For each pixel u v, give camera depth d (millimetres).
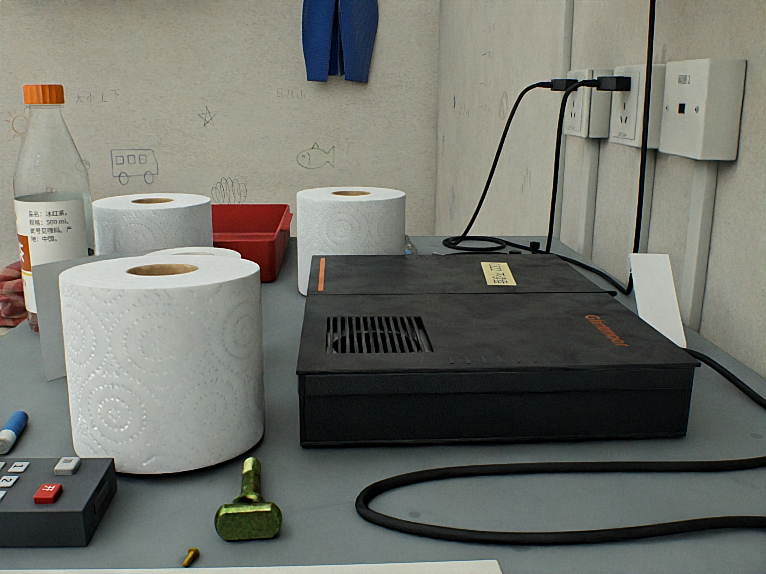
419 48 2500
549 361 443
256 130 2535
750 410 508
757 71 605
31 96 611
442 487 407
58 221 625
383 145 2574
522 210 1400
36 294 544
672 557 344
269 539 358
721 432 474
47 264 552
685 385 444
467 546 354
